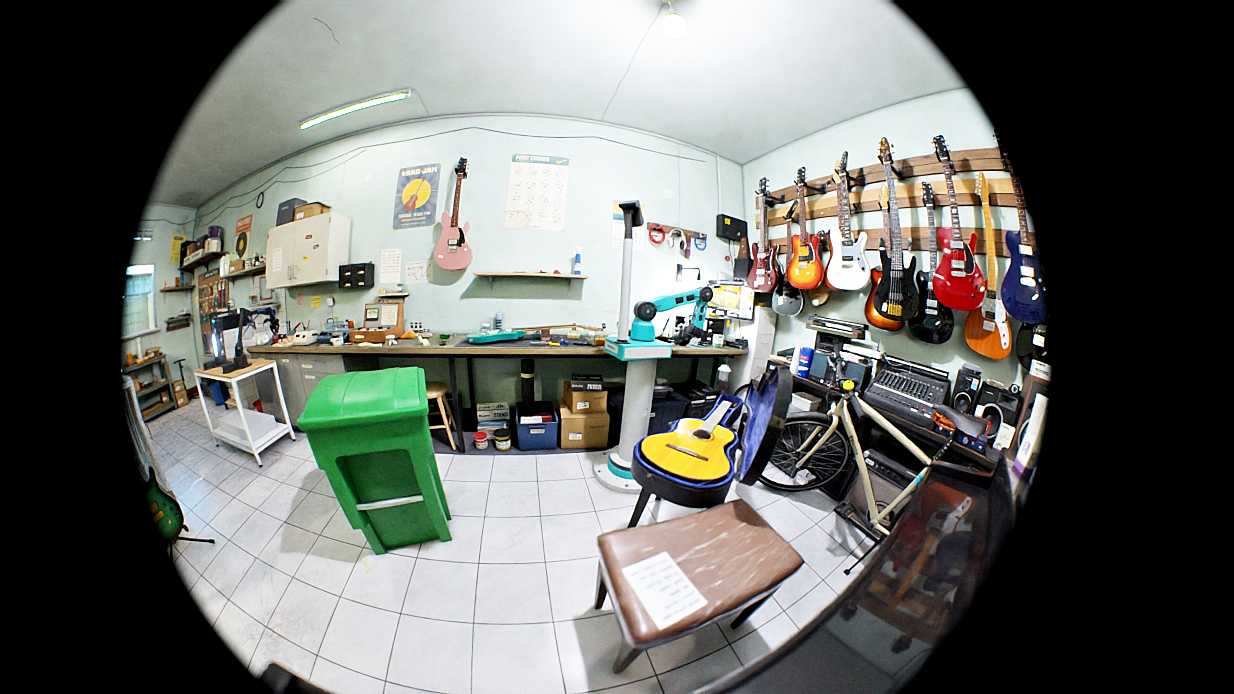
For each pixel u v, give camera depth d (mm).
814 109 983
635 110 1662
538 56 1050
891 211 716
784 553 480
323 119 951
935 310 616
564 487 1492
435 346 1548
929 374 657
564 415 1896
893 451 822
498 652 495
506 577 837
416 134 1575
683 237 2206
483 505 1259
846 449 951
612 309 2308
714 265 2422
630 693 367
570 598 769
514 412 2330
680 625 353
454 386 1617
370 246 1733
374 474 769
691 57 944
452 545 948
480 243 1960
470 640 517
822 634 115
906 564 125
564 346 1727
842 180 997
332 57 468
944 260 468
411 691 244
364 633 376
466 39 790
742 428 1878
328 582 495
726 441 995
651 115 1705
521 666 456
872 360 1156
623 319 1326
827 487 1173
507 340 1843
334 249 1470
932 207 495
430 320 2004
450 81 1161
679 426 1143
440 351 1511
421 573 748
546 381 2328
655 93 1399
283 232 1204
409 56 784
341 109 977
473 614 630
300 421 509
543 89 1420
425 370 2080
